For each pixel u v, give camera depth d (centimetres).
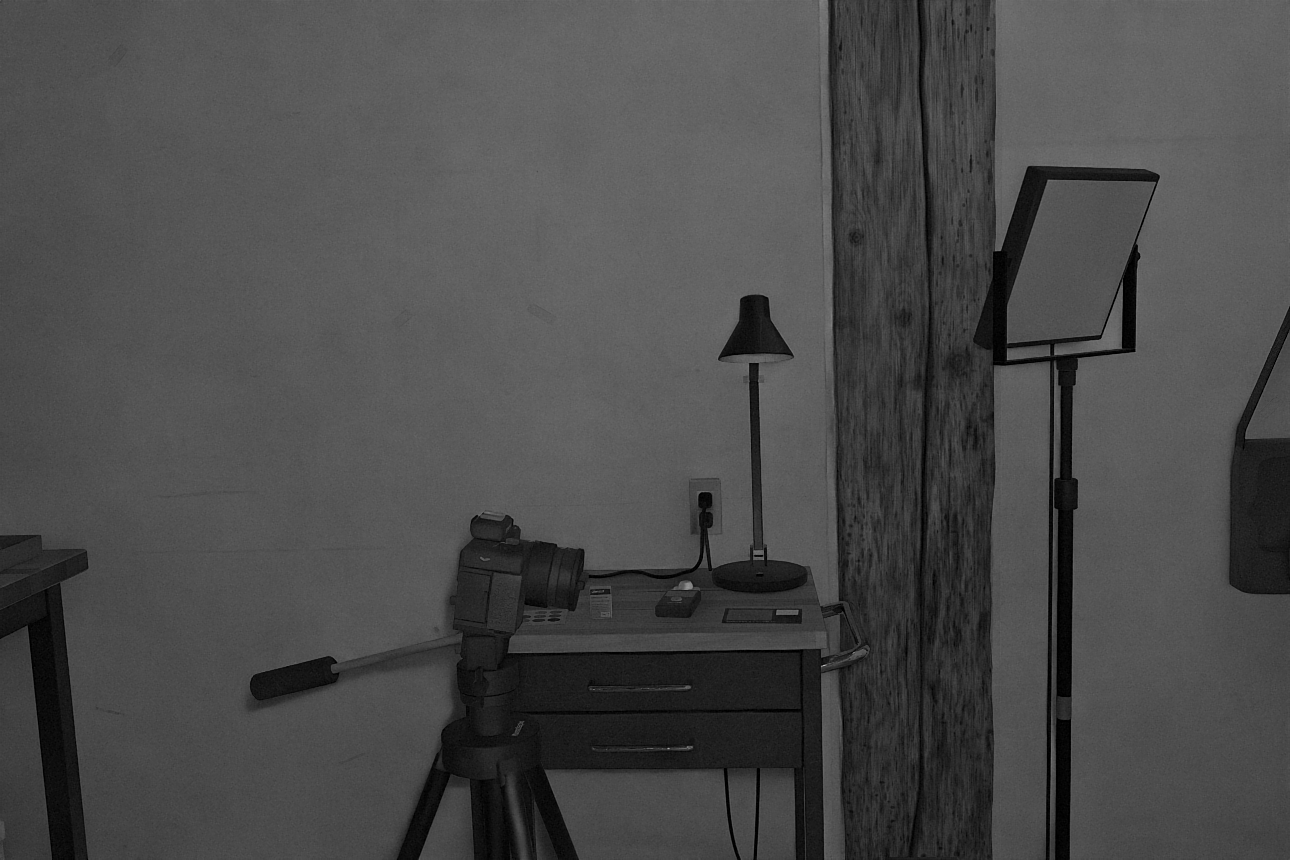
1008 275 196.6
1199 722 246.8
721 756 200.7
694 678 199.2
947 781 245.2
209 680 260.3
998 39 231.3
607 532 250.1
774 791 254.9
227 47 242.5
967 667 241.7
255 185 245.7
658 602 208.1
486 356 247.0
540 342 245.9
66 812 248.1
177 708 261.7
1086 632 246.0
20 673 263.1
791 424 244.6
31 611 237.3
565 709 201.4
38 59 245.4
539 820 259.4
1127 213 204.9
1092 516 242.9
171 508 255.9
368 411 250.2
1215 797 248.6
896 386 235.8
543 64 238.7
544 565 126.0
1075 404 240.2
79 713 263.4
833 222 238.4
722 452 246.3
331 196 244.9
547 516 250.5
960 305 233.0
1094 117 232.9
